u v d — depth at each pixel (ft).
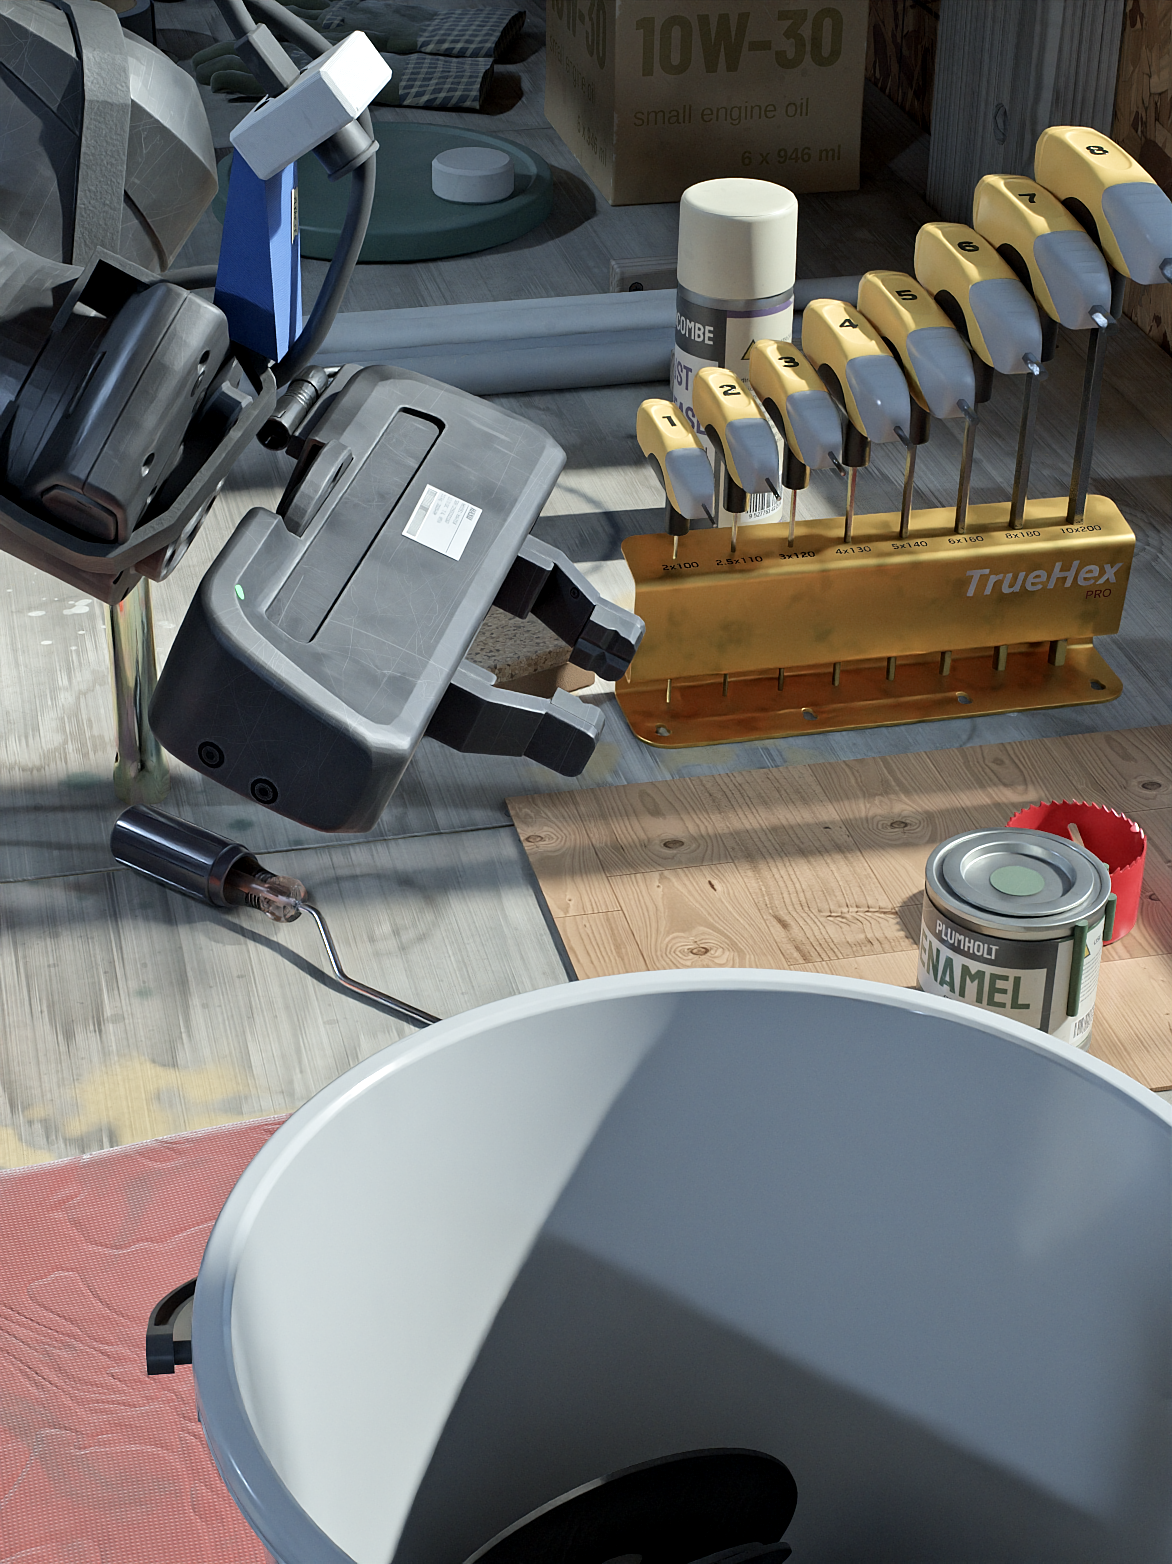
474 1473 2.774
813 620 4.655
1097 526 4.723
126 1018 3.952
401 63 7.697
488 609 2.750
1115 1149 2.519
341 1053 3.887
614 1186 2.714
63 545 2.607
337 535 2.722
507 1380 2.756
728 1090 2.685
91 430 2.485
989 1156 2.628
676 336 5.141
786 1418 2.845
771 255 4.985
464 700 2.657
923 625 4.715
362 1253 2.546
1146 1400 2.536
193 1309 2.238
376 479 2.823
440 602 2.693
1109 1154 2.526
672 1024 2.648
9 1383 3.306
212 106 7.592
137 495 2.529
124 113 2.910
